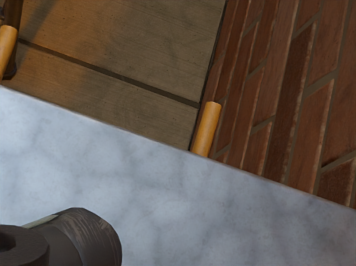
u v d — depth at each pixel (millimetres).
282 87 862
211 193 281
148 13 1274
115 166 271
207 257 273
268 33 1000
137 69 1237
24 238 116
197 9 1309
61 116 270
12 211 255
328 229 293
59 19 1216
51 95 1174
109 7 1253
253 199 286
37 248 112
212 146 1090
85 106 1187
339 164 649
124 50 1239
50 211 259
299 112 789
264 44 1000
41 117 268
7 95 266
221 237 277
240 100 1031
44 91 1172
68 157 267
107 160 271
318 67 777
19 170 259
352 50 701
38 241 115
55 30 1208
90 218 129
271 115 875
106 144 273
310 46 822
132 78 1230
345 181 620
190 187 279
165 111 1231
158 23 1275
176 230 272
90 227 126
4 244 111
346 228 295
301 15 893
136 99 1220
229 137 1015
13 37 336
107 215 265
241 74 1068
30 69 1175
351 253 293
